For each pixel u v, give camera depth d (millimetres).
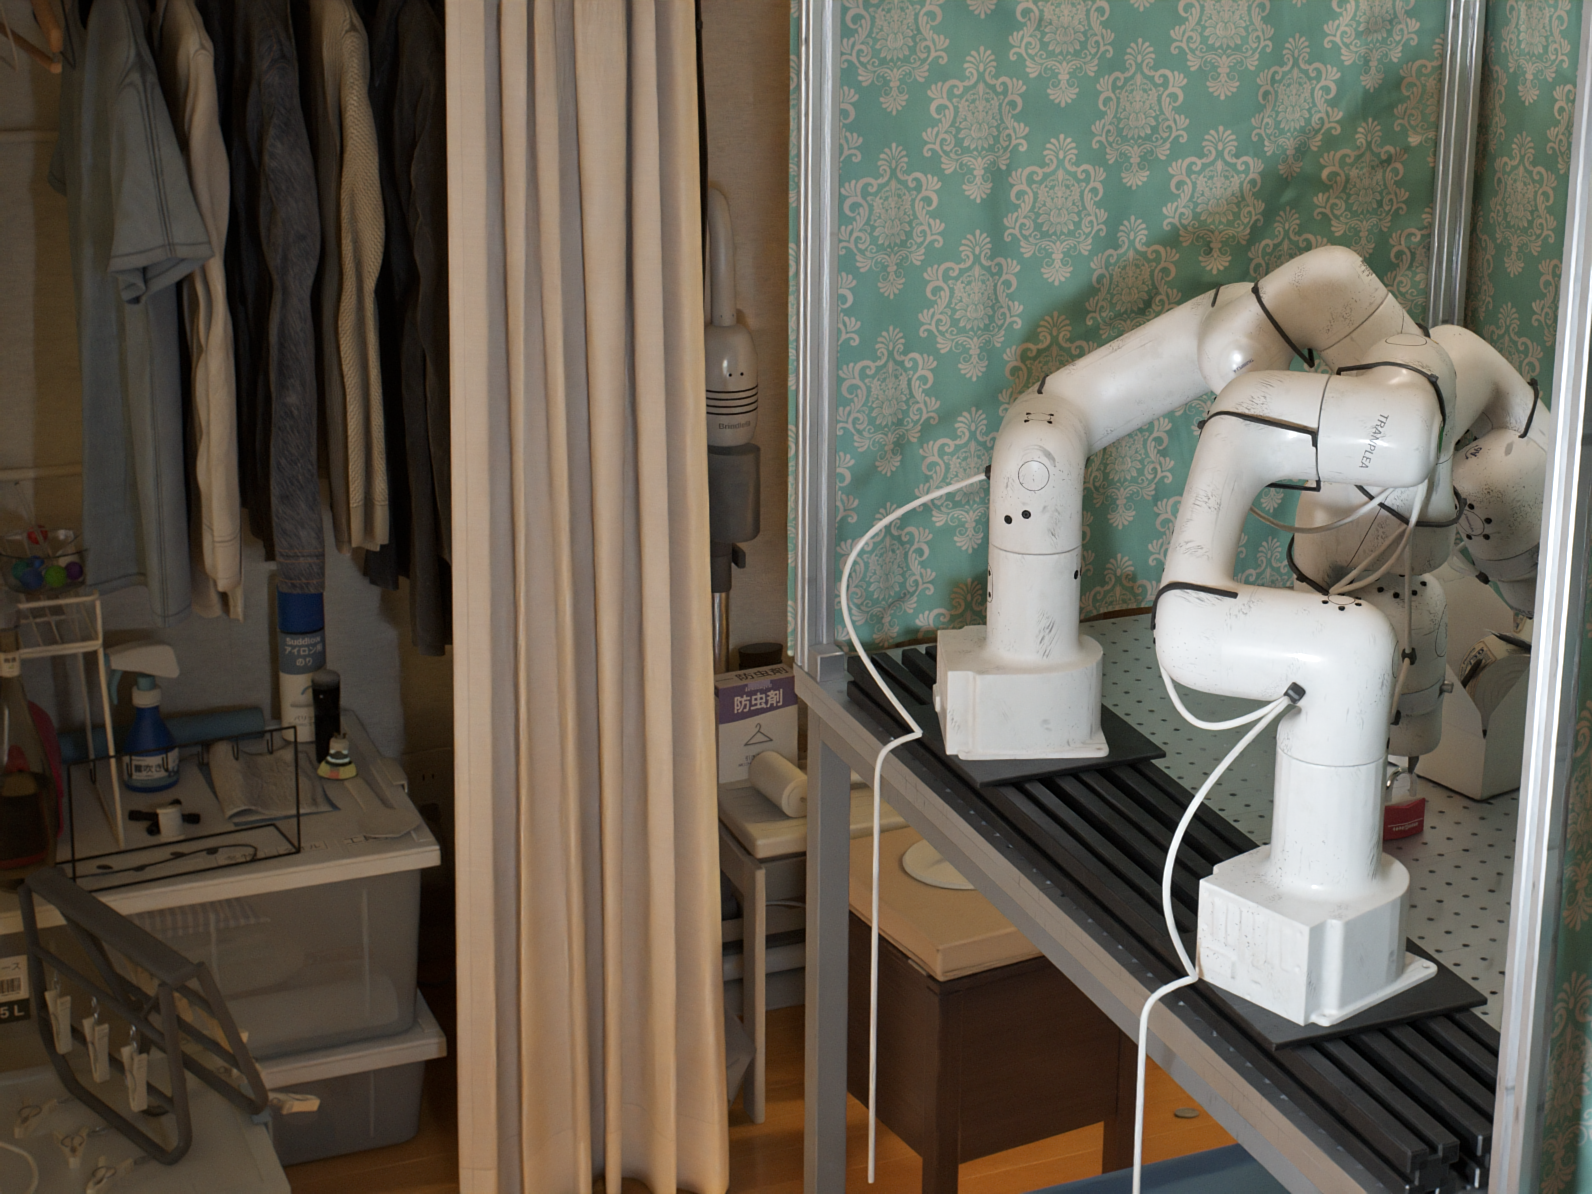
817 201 2674
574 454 3228
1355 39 2944
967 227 2793
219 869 3389
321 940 3450
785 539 4152
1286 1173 2042
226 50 3356
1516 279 2971
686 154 3143
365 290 3250
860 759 2713
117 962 3511
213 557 3267
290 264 3190
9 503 3645
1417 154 3019
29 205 3564
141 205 3068
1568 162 2887
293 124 3159
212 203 3144
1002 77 2777
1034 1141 3375
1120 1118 3437
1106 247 2878
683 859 3374
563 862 3329
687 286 3178
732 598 4138
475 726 3195
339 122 3251
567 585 3200
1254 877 2098
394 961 3646
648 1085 3451
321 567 3302
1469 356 2445
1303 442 2160
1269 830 2481
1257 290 2418
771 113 3974
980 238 2802
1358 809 2059
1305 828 2063
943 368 2828
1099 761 2491
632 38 3099
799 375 2735
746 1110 3689
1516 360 2985
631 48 3105
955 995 3251
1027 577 2473
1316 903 2060
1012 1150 3631
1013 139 2804
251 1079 2822
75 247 3449
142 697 3569
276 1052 3492
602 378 3155
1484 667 2640
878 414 2796
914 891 3361
